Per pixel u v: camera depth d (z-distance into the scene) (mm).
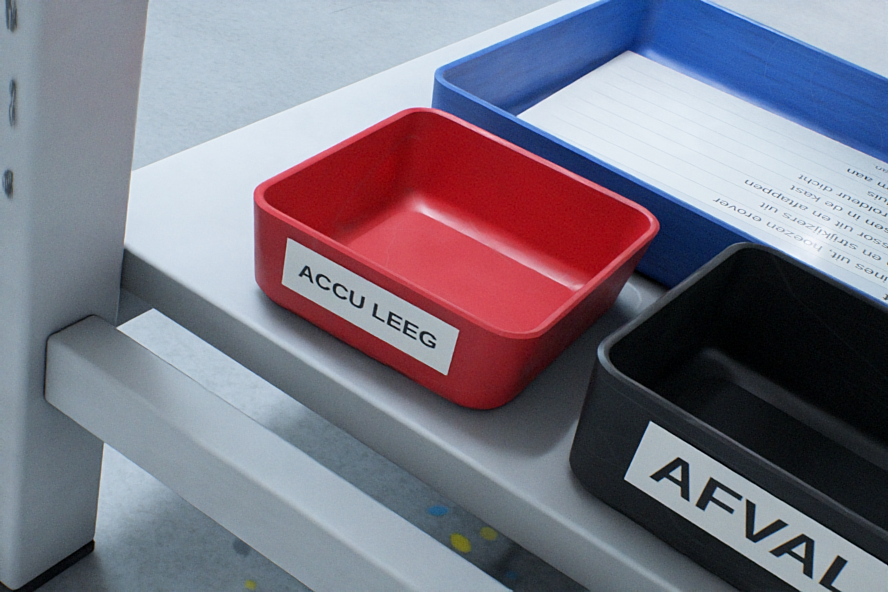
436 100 467
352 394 372
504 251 442
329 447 570
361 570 349
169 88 804
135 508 517
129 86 357
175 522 515
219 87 820
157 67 823
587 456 344
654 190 429
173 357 597
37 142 339
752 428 391
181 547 506
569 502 351
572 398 389
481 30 985
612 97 556
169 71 823
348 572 352
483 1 1033
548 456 365
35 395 403
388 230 437
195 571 497
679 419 316
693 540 334
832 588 311
